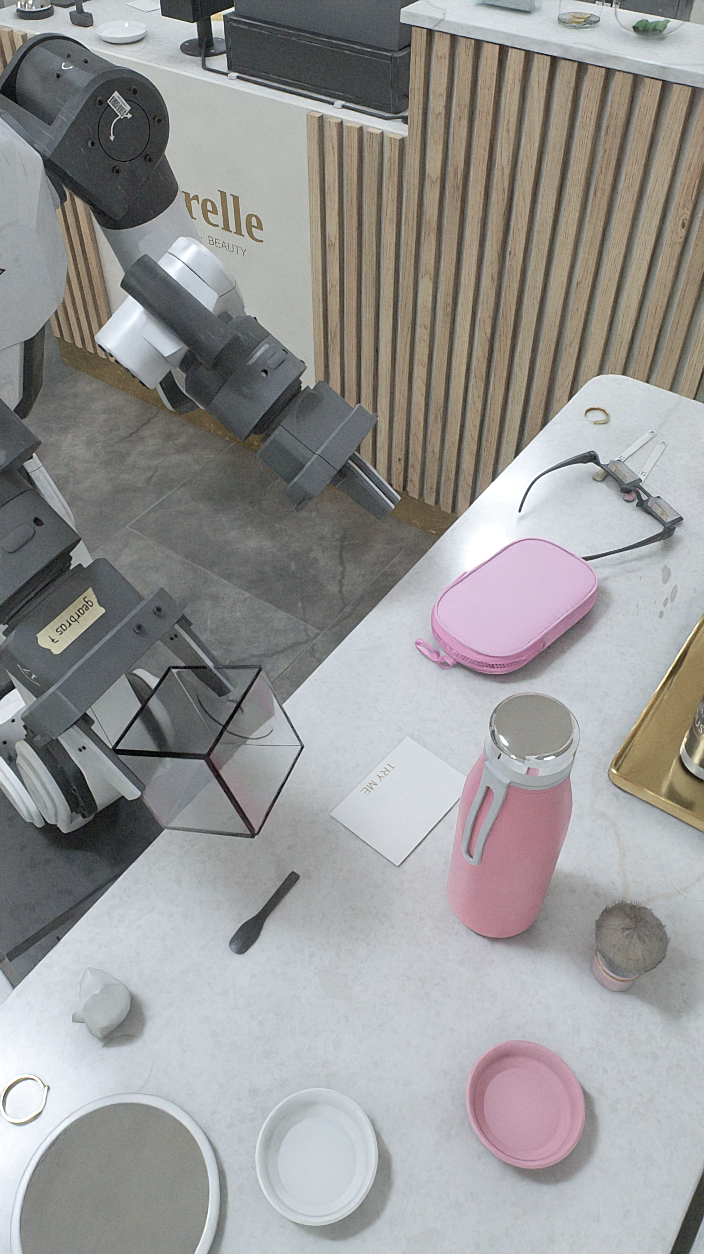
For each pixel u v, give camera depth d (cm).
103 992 63.0
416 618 90.2
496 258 171.0
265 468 247.3
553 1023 64.9
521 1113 60.7
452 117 161.3
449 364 194.1
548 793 55.8
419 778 77.9
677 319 157.9
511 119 153.6
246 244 207.6
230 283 80.7
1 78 88.2
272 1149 59.1
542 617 85.7
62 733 58.4
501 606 86.2
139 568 222.3
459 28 149.1
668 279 154.5
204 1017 65.2
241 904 70.7
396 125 171.5
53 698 55.6
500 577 88.9
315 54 176.5
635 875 72.3
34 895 148.9
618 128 144.6
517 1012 65.4
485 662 83.2
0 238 77.0
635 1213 57.4
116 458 250.1
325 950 68.4
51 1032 64.5
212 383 79.7
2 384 89.1
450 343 190.2
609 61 139.1
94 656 57.2
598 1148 59.7
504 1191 58.1
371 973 67.2
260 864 72.9
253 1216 57.3
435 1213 57.4
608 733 81.2
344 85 176.9
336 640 207.2
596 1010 65.5
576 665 86.3
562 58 143.4
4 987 136.4
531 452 107.3
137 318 78.9
